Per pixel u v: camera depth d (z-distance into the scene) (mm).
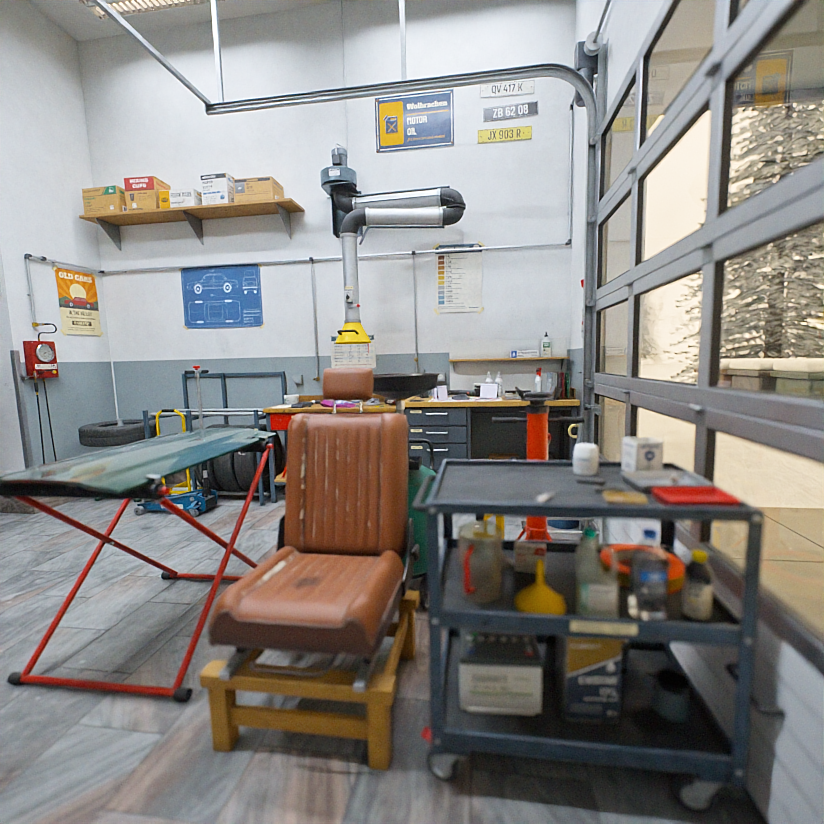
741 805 1203
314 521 1829
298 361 4260
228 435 2301
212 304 4314
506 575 1434
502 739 1202
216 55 3062
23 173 3697
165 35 4074
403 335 4081
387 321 4088
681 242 1588
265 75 3984
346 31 3839
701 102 1436
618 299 2324
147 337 4464
